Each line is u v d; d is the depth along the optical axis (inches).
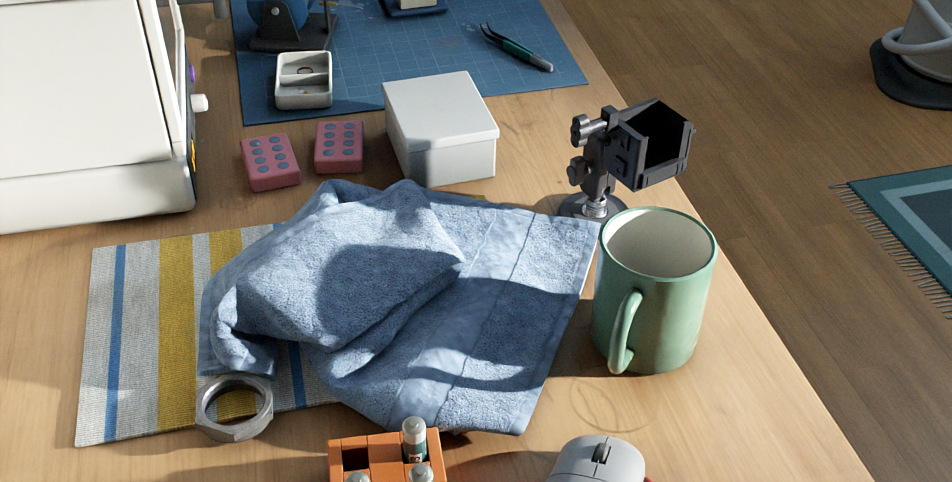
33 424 27.26
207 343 29.06
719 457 26.27
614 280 26.78
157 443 26.72
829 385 67.28
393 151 36.95
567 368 28.66
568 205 33.96
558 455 26.32
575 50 42.54
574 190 35.07
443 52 42.33
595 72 41.15
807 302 73.36
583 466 24.32
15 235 33.35
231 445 26.64
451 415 26.00
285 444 26.65
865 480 25.74
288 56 41.05
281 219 33.92
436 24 44.20
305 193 35.02
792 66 98.81
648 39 103.22
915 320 71.93
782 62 99.42
